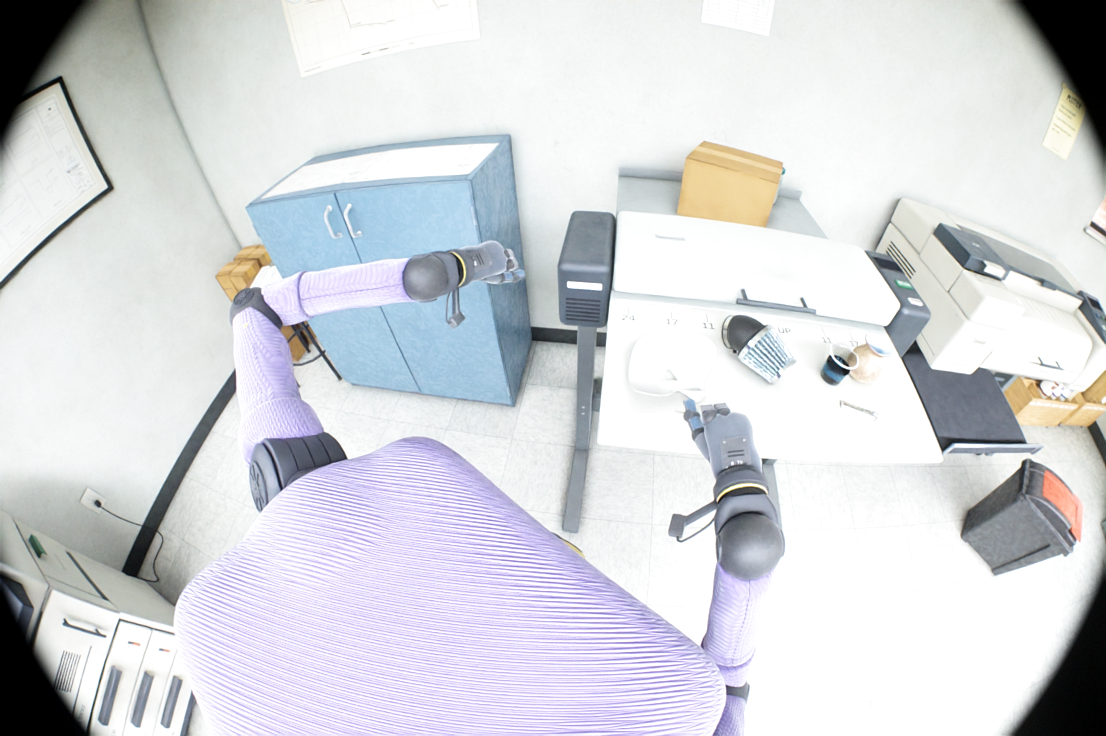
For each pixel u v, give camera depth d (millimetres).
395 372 1648
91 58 578
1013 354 742
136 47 759
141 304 1192
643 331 728
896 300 653
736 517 351
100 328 985
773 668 942
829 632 983
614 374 662
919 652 827
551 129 1179
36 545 454
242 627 190
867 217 1142
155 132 1045
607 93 1055
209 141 1257
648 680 204
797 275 706
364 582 239
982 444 896
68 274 795
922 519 1182
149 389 1270
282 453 321
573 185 1332
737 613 332
